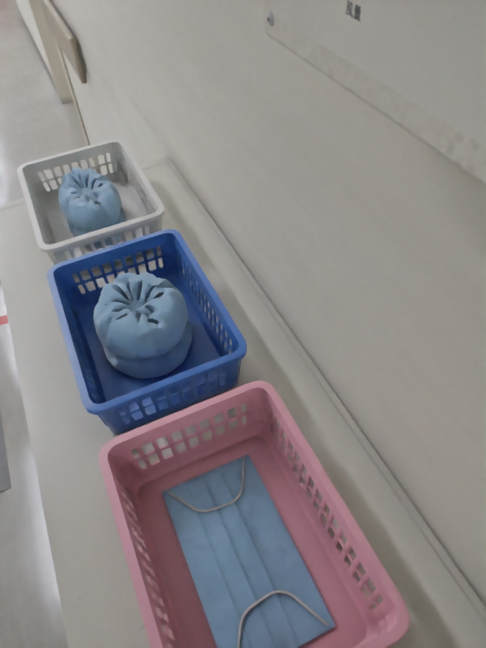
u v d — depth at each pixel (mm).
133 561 421
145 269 771
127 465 518
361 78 234
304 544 487
